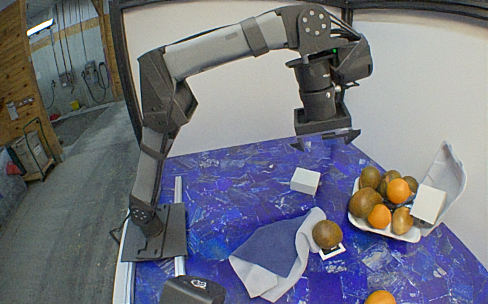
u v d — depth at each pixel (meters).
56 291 0.775
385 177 0.517
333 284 0.363
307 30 0.224
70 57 3.962
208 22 0.605
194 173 0.732
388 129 0.667
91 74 4.247
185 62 0.243
